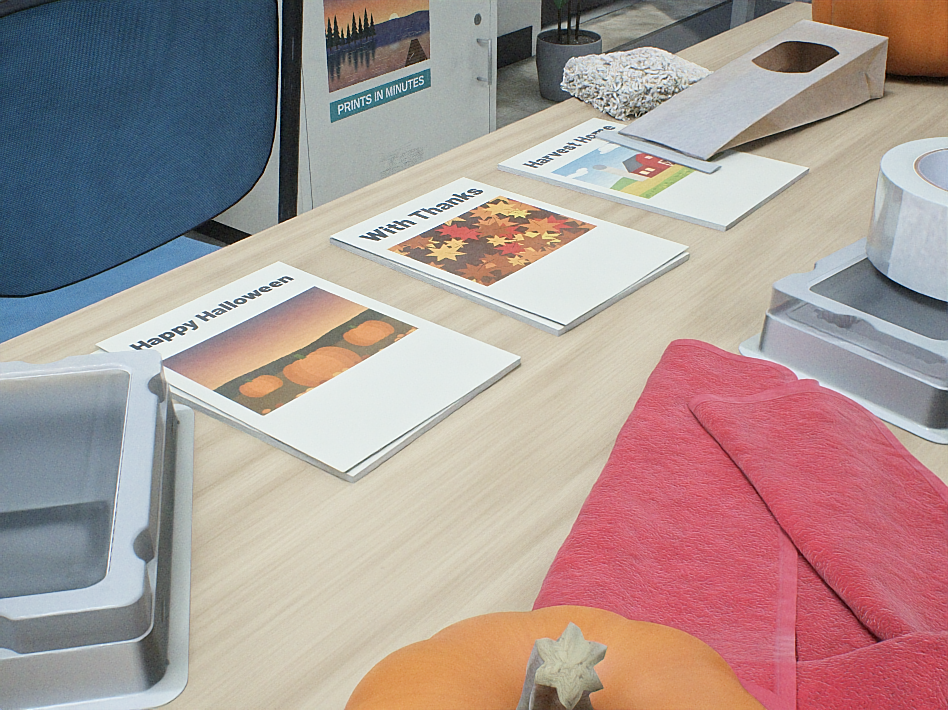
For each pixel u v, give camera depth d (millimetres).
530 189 800
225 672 412
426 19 2412
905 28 969
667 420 534
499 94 3449
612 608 421
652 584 439
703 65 1056
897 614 412
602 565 441
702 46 1110
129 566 403
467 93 2597
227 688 405
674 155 838
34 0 972
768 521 473
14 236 1053
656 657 302
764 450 503
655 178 807
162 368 527
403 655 314
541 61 3347
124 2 1044
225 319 628
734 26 2783
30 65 993
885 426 542
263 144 1313
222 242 2546
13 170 1026
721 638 413
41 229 1072
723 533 467
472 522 485
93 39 1033
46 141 1040
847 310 565
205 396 560
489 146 873
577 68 968
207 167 1227
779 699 375
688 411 545
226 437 539
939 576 446
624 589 431
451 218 746
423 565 461
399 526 482
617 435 527
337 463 512
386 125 2417
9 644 389
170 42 1113
